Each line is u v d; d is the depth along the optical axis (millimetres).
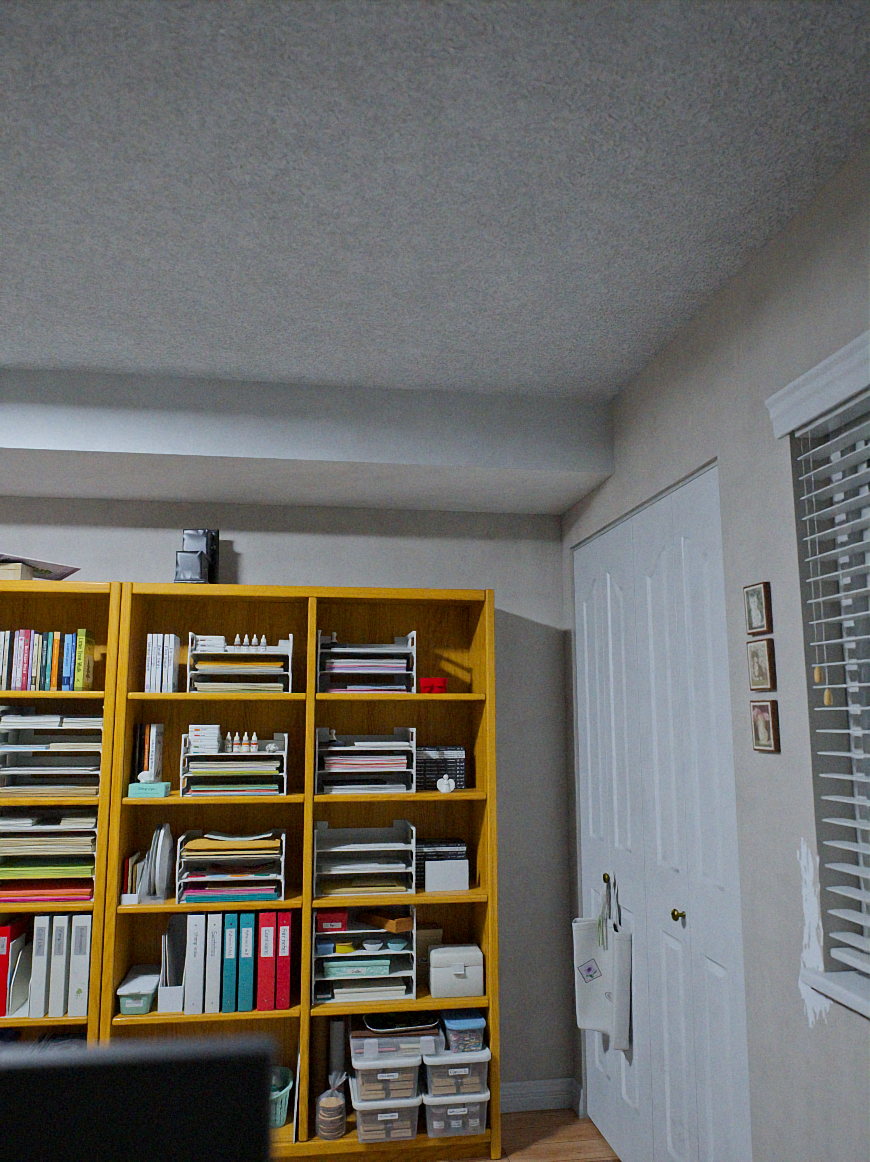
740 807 1952
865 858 1640
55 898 2634
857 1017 1519
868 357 1505
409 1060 2631
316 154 1583
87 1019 2569
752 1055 1868
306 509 3240
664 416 2422
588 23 1278
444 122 1497
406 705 3159
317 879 3001
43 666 2752
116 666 2735
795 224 1776
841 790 1684
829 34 1295
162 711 3024
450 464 2723
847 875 1658
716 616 2115
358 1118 2702
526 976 3098
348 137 1536
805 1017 1676
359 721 3124
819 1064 1625
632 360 2515
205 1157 361
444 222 1806
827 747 1693
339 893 2798
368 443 2692
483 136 1534
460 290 2098
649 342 2392
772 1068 1787
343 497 3116
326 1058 2879
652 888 2458
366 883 2888
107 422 2577
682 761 2285
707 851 2135
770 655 1822
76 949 2601
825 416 1676
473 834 3071
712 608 2136
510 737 3225
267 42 1314
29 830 2655
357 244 1890
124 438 2577
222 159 1595
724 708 2063
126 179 1653
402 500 3161
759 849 1866
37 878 2644
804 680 1713
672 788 2351
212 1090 366
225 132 1520
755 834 1884
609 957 2750
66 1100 357
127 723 2747
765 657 1833
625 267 1989
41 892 2633
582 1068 2981
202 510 3180
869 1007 1443
